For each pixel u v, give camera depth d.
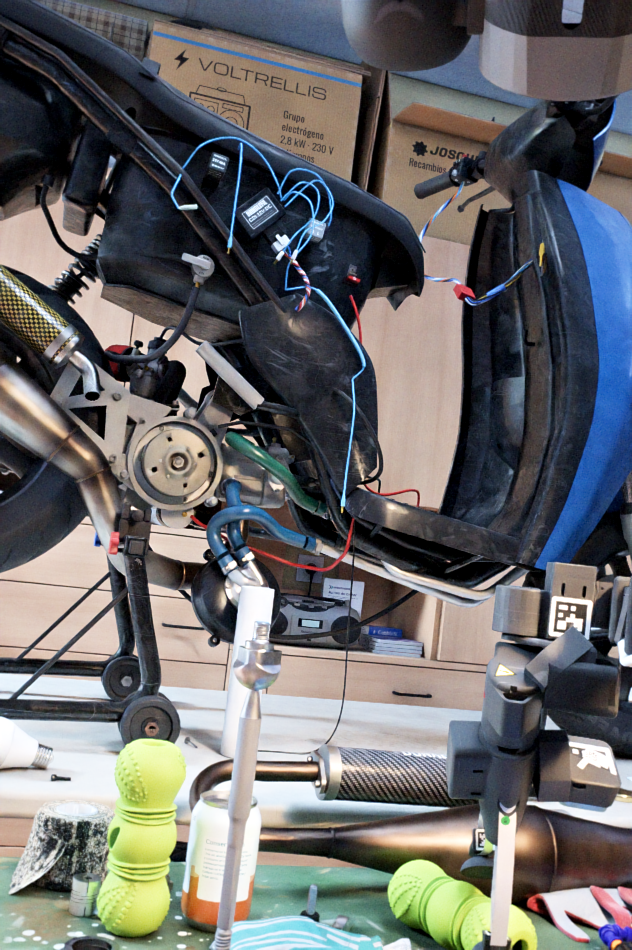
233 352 1.727
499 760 0.762
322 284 1.512
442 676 2.764
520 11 0.306
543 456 1.682
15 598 2.461
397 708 1.996
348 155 2.779
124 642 1.702
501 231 1.836
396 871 1.029
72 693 1.718
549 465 1.517
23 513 1.435
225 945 0.699
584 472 1.520
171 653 2.560
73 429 1.367
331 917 0.969
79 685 1.811
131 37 2.912
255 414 1.724
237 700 1.360
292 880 1.063
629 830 1.127
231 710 1.363
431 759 1.151
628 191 3.029
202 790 1.033
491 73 0.329
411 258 1.580
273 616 1.473
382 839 1.025
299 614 2.702
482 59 0.332
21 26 1.394
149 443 1.436
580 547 1.555
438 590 1.576
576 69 0.313
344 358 1.456
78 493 1.455
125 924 0.852
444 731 1.785
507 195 1.791
